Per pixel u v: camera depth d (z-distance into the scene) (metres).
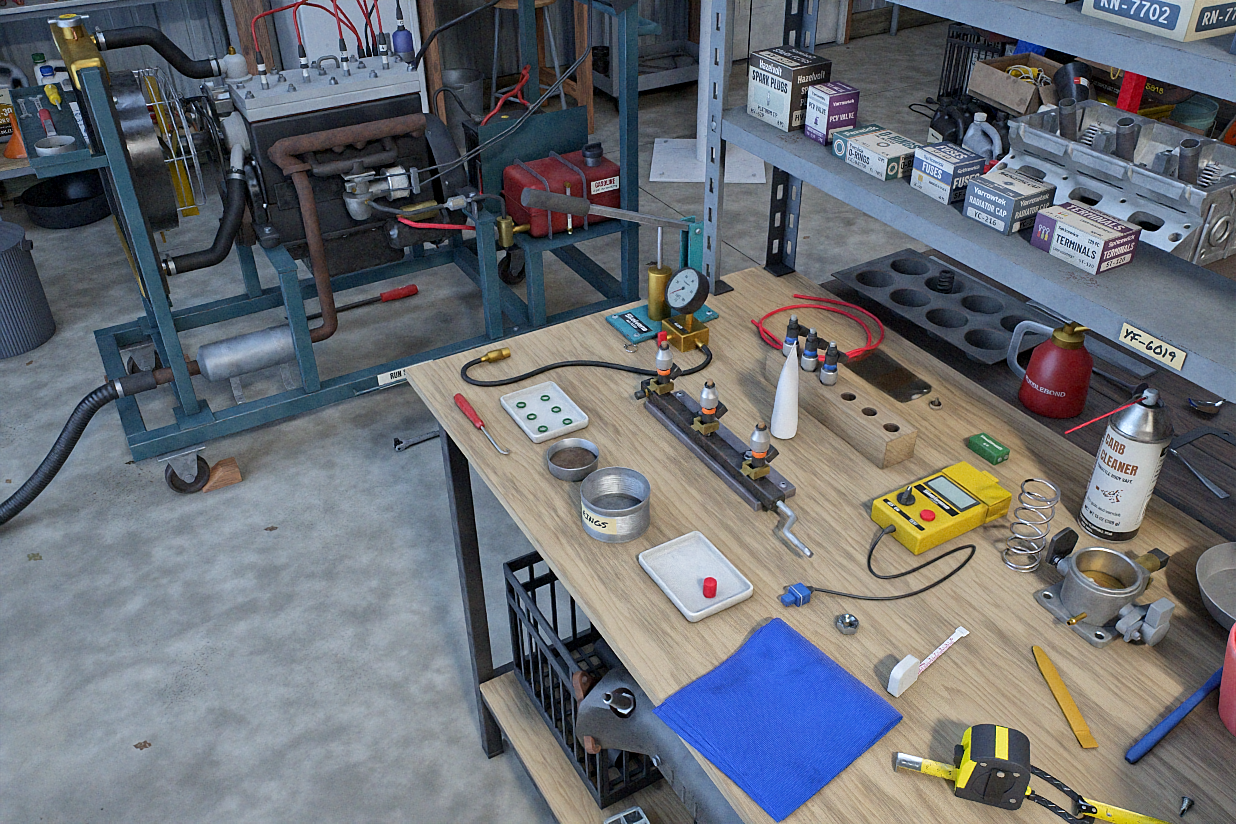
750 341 1.599
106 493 2.720
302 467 2.799
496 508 2.644
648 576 1.175
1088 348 1.595
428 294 3.607
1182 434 1.416
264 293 3.206
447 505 2.657
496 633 2.290
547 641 2.268
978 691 1.032
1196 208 1.457
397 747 2.044
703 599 1.139
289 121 2.579
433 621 2.322
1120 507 1.177
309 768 2.007
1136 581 1.070
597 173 2.926
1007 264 1.156
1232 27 0.949
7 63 3.973
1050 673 1.045
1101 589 1.062
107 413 3.029
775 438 1.389
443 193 2.804
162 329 2.504
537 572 2.448
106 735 2.079
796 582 1.163
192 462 2.662
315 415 3.003
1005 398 1.495
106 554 2.524
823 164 1.396
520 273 3.649
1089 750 0.972
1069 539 1.142
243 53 4.391
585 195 2.918
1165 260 1.146
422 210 2.668
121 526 2.609
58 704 2.145
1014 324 1.639
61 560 2.508
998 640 1.087
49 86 2.560
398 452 2.849
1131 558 1.186
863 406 1.369
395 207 2.833
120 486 2.743
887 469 1.330
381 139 2.700
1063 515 1.250
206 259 2.605
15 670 2.223
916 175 1.315
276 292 3.210
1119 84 4.020
